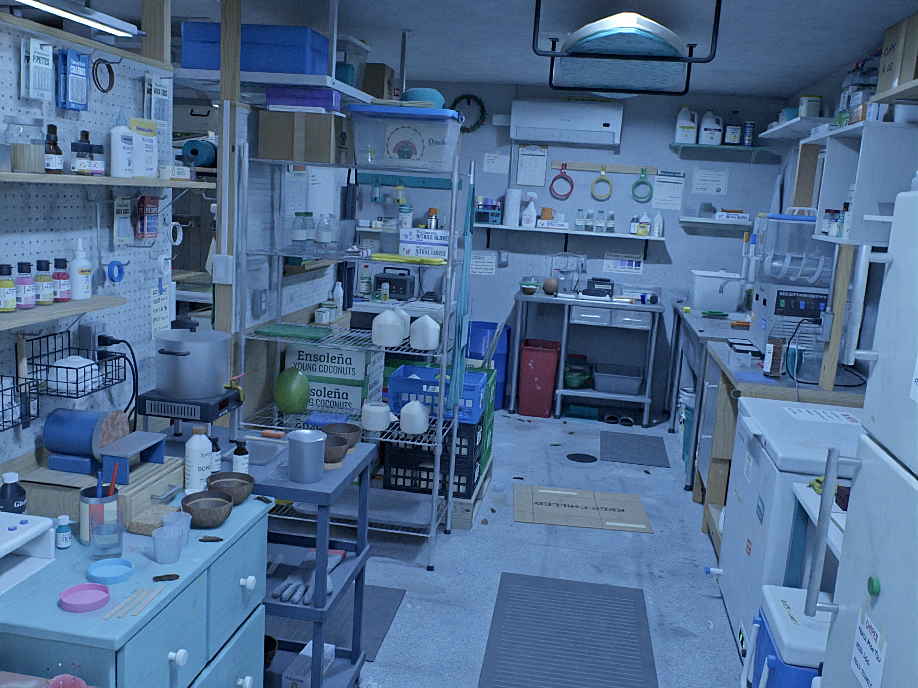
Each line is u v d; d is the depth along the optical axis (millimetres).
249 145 3588
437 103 3529
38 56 1794
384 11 4141
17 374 1874
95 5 4491
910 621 1317
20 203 1841
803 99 4957
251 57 3506
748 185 6383
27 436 1938
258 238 3777
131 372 2355
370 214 6891
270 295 3980
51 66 1839
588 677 2901
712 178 6416
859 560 1575
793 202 4383
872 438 1607
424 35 4712
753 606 2888
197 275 7437
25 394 1783
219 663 1844
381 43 5071
